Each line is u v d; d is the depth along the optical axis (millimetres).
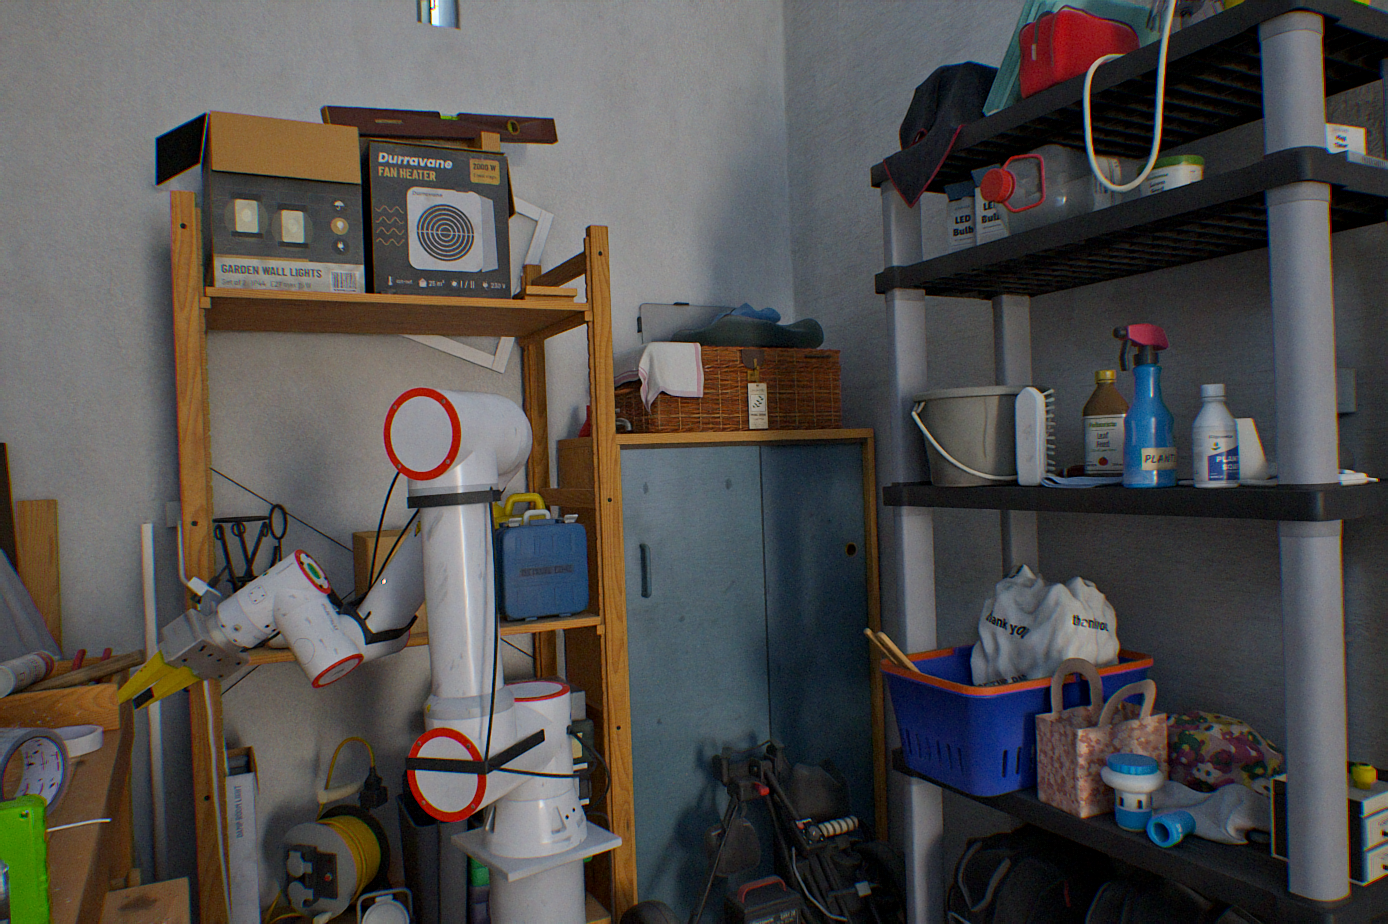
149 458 2252
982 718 1711
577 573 2230
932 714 1814
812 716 2646
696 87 2931
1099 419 1778
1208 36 1369
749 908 2096
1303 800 1294
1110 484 1621
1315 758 1283
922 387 2028
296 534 2398
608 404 2222
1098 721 1782
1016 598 1891
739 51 3004
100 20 2212
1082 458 2110
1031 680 1732
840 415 2677
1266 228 1576
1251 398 1769
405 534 2286
